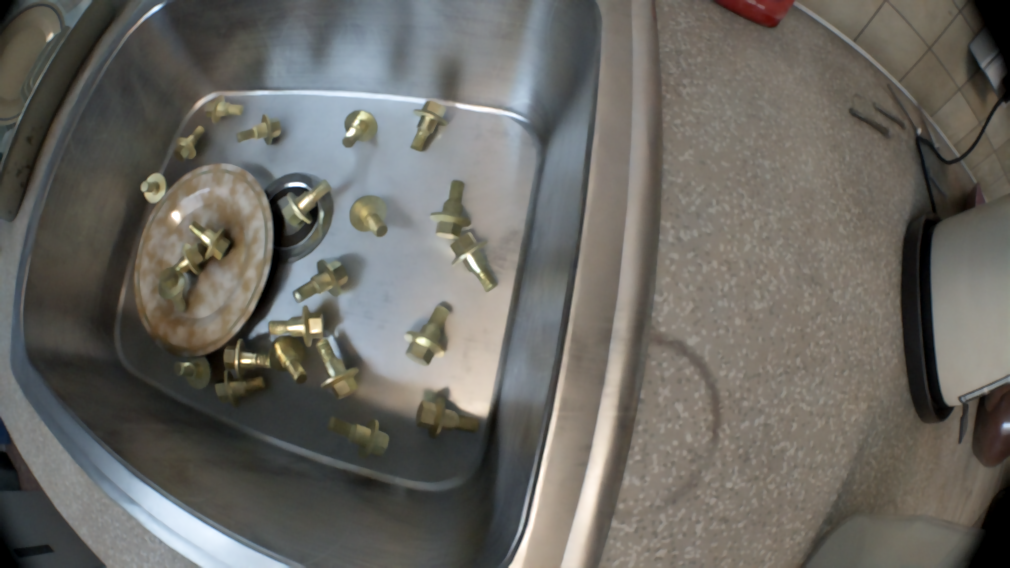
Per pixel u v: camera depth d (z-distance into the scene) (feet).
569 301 0.601
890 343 0.596
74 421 0.499
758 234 0.638
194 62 1.135
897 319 0.609
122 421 0.669
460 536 0.718
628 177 0.643
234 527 0.521
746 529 0.519
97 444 0.497
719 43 0.746
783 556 0.498
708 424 0.564
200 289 1.134
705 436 0.560
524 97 1.214
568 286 0.609
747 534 0.516
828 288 0.620
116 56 0.773
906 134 0.760
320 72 1.226
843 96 0.752
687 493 0.539
